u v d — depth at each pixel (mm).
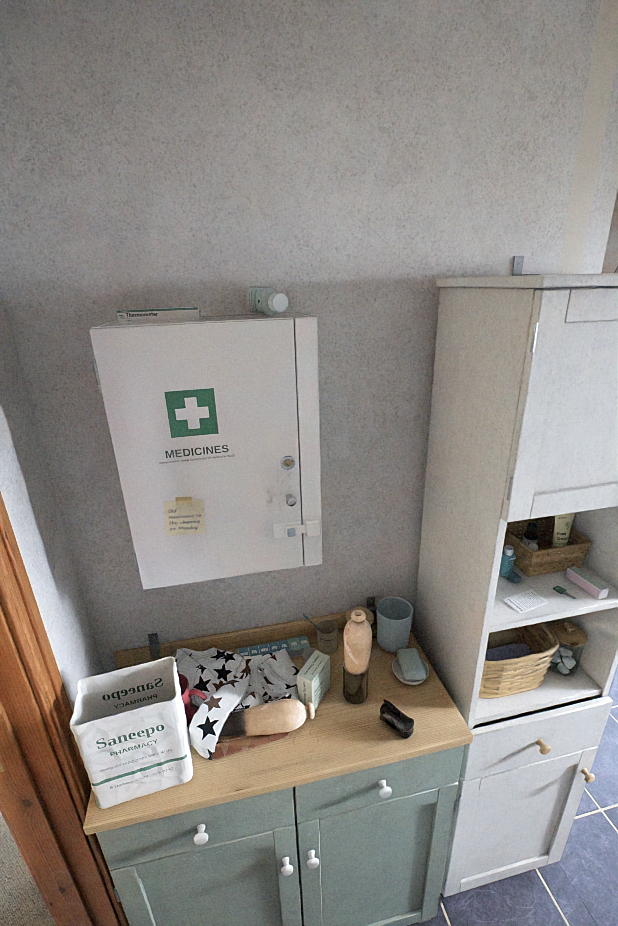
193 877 977
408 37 806
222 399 803
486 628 944
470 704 1029
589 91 903
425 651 1254
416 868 1162
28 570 809
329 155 849
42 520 894
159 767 859
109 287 853
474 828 1216
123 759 823
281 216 871
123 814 842
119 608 1115
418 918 1252
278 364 801
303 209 874
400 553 1238
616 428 808
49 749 818
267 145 822
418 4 790
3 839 1545
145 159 791
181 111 777
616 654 1076
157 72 750
